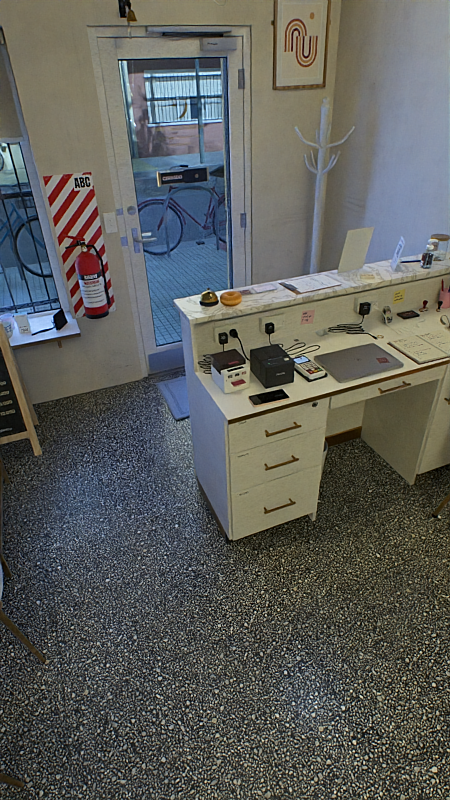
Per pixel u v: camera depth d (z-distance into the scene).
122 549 2.181
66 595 1.991
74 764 1.486
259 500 2.012
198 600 1.947
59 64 2.344
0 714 1.615
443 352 1.995
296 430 1.871
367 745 1.498
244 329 2.097
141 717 1.590
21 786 1.429
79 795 1.419
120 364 3.344
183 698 1.635
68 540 2.238
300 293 1.992
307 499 2.141
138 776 1.453
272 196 3.127
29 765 1.488
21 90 2.340
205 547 2.172
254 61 2.669
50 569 2.104
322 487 2.466
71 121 2.486
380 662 1.710
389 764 1.454
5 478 2.563
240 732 1.542
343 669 1.695
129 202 2.827
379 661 1.713
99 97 2.494
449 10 2.075
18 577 2.076
